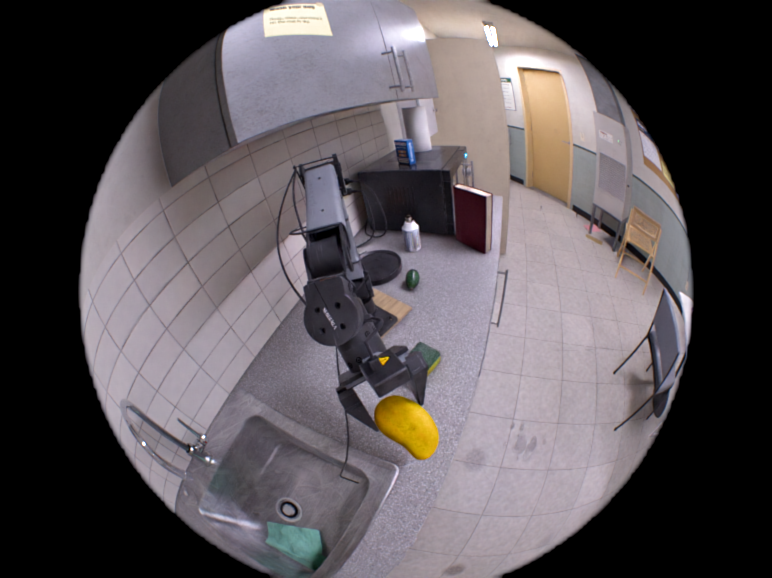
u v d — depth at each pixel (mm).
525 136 2930
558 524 524
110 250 239
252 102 237
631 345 1215
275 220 718
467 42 1061
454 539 733
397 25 491
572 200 2702
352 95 429
